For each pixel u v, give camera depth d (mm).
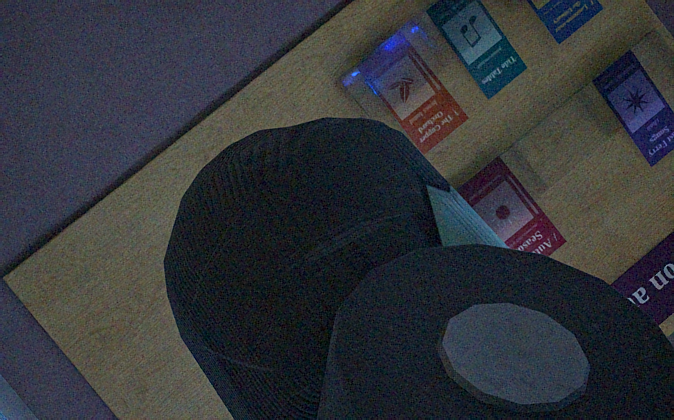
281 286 109
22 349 2769
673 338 2966
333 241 110
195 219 118
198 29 2841
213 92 2841
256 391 110
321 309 107
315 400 106
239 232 114
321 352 105
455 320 102
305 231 111
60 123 2795
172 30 2834
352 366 98
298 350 107
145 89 2822
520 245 2881
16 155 2780
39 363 2773
